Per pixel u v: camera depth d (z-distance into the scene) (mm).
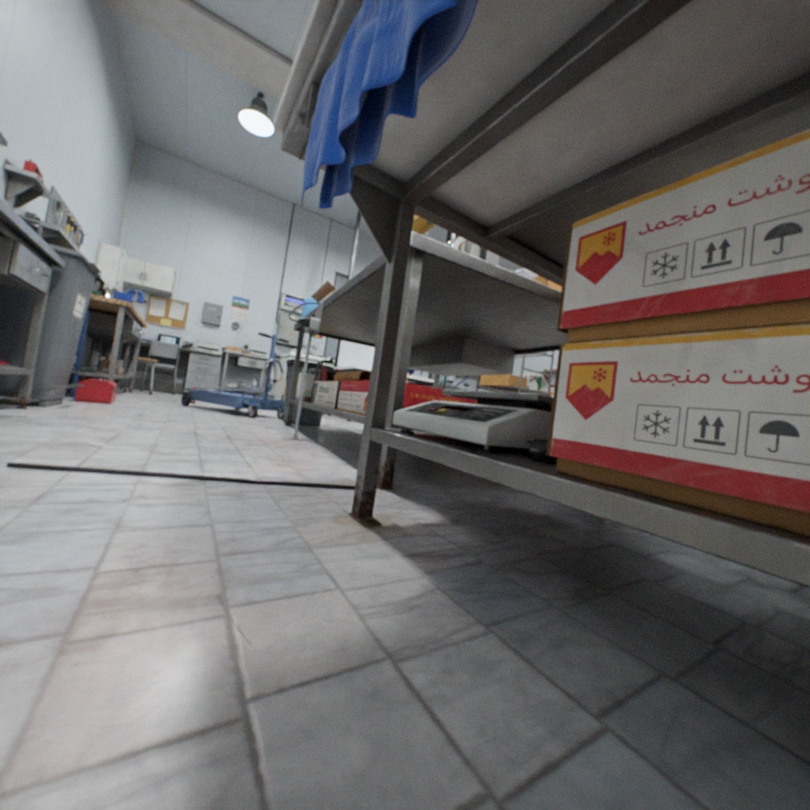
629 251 401
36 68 2441
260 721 292
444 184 829
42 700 283
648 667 429
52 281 1979
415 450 661
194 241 6127
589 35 449
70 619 378
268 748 271
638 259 392
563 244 1045
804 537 266
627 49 480
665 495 349
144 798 227
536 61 515
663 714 357
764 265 301
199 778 243
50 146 2845
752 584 751
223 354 6392
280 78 4082
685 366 342
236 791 239
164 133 5384
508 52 507
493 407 686
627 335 399
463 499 1165
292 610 448
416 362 3029
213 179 6230
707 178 345
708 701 384
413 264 1175
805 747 338
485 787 263
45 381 2009
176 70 4231
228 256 6419
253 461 1317
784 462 278
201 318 6242
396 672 367
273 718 296
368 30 338
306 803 237
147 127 5295
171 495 818
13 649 328
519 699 353
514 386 4981
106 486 819
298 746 275
